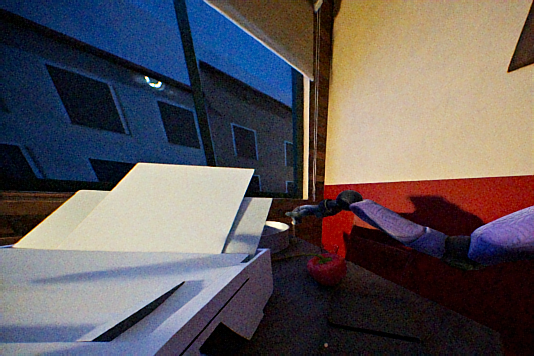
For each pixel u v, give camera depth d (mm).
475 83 452
